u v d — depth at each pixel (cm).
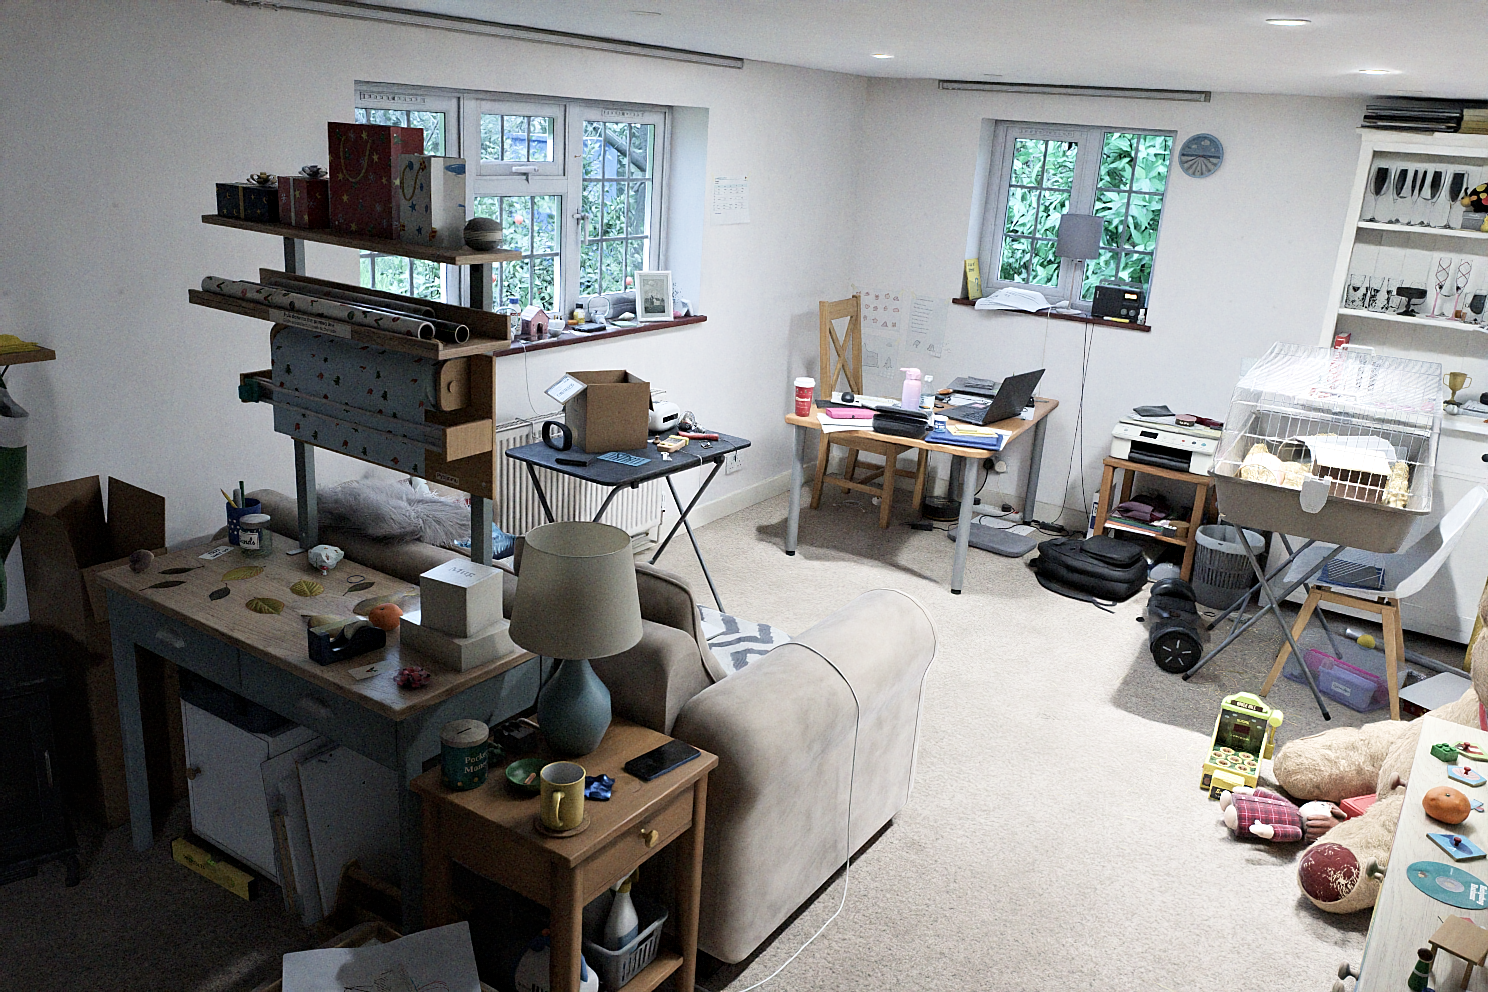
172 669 308.8
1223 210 523.8
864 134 609.8
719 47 442.7
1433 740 226.5
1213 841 333.3
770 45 410.7
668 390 518.0
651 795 223.3
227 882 285.2
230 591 268.3
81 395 303.8
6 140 275.9
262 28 322.8
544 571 218.3
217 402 336.5
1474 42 245.1
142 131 301.8
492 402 245.7
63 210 290.0
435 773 225.6
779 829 263.6
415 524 294.1
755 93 523.0
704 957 265.1
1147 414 532.5
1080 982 273.7
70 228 292.3
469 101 413.3
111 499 310.3
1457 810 195.8
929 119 588.9
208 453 337.7
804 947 279.0
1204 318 538.3
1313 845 305.5
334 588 273.8
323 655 235.6
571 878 206.9
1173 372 551.1
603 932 240.0
